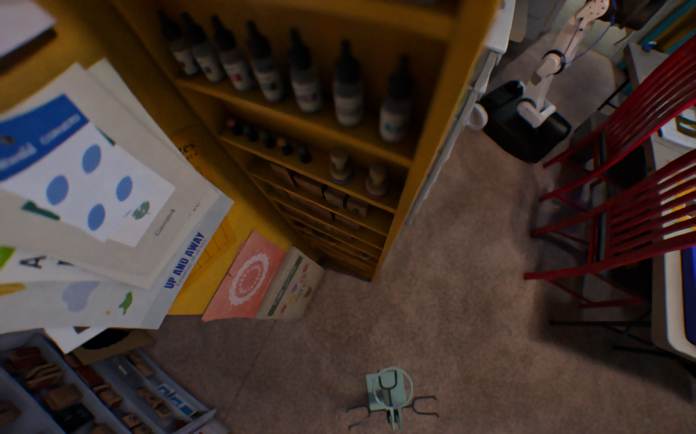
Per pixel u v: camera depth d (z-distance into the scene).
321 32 0.179
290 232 0.862
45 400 0.643
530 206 1.506
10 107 0.150
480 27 0.094
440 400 1.102
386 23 0.113
